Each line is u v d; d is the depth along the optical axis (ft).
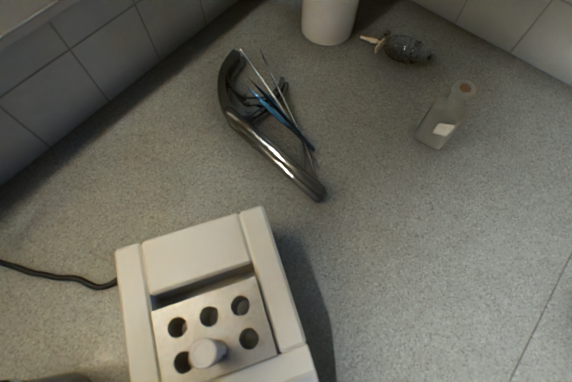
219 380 0.926
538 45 1.675
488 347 1.232
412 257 1.358
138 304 1.001
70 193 1.445
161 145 1.544
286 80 1.702
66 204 1.425
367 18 1.882
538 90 1.700
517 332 1.253
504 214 1.436
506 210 1.443
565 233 1.407
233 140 1.560
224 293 1.004
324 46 1.796
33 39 1.211
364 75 1.722
